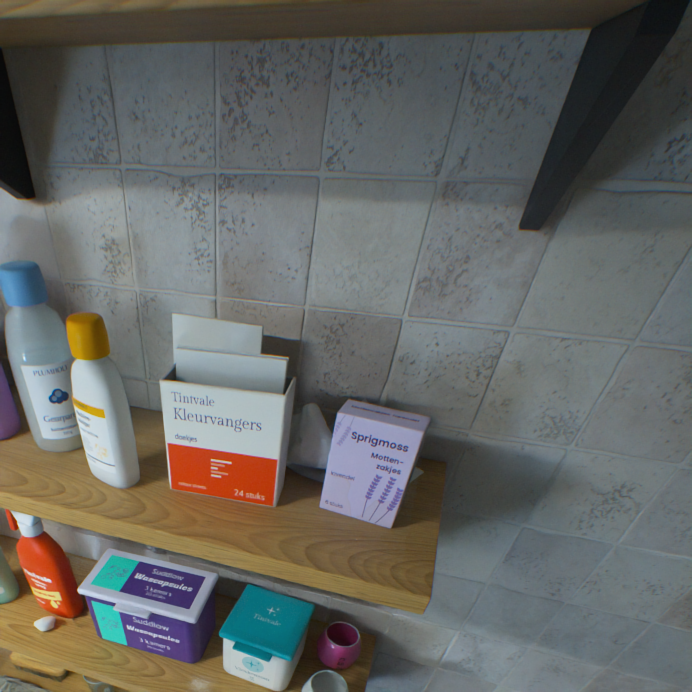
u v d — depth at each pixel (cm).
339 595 79.1
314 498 51.9
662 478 49.9
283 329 53.0
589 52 30.5
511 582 65.4
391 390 53.4
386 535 47.6
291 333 53.0
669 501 51.2
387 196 42.1
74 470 56.1
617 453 49.8
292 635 69.3
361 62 37.2
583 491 53.7
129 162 47.3
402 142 39.4
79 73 43.8
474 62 35.2
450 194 40.6
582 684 73.8
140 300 56.5
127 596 72.1
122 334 60.3
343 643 80.4
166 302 55.5
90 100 44.9
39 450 59.2
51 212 53.1
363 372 53.2
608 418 47.9
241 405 43.5
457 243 42.7
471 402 51.4
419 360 50.3
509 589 66.5
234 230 48.1
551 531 58.4
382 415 42.3
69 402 54.4
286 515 49.9
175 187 47.3
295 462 52.5
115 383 45.4
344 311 49.7
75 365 45.1
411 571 44.0
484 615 71.1
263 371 43.6
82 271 56.6
